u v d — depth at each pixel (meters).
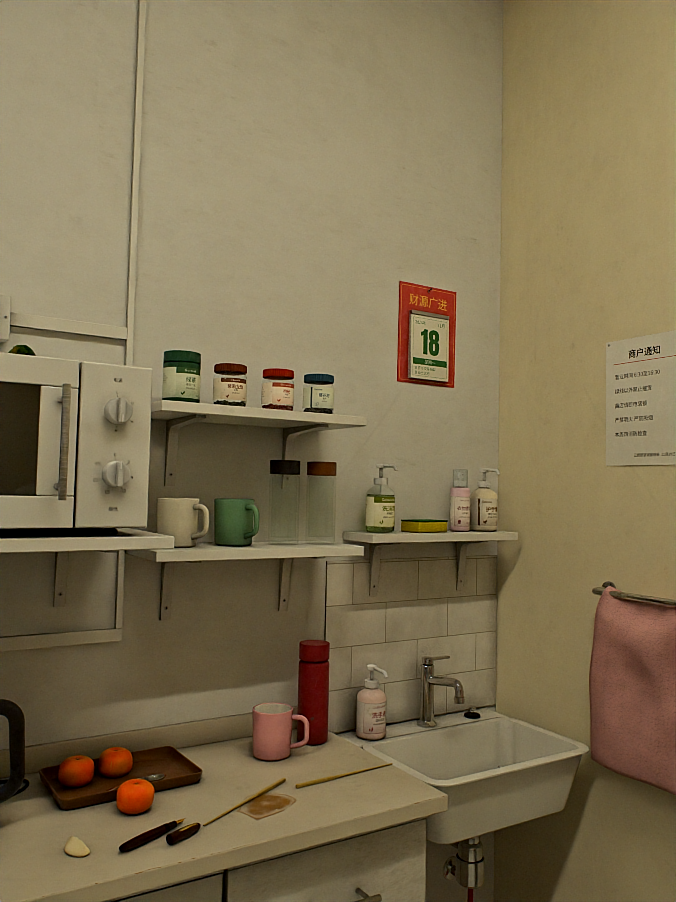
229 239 1.714
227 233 1.712
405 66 2.000
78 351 1.529
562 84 1.992
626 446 1.768
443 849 1.977
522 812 1.662
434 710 1.969
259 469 1.734
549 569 1.950
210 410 1.462
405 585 1.934
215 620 1.665
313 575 1.799
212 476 1.673
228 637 1.680
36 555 1.474
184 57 1.672
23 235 1.482
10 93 1.478
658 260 1.722
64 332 1.510
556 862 1.886
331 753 1.590
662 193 1.722
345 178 1.887
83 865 1.100
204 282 1.678
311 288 1.824
